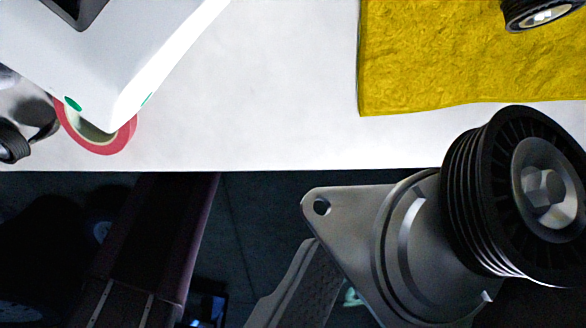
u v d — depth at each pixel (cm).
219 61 27.2
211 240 183.5
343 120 31.3
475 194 7.4
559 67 26.0
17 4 9.4
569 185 7.3
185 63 27.2
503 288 60.0
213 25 25.0
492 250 7.0
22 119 30.3
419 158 34.5
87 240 159.5
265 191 156.4
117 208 141.3
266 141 32.9
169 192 80.0
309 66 27.7
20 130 31.3
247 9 24.2
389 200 9.2
